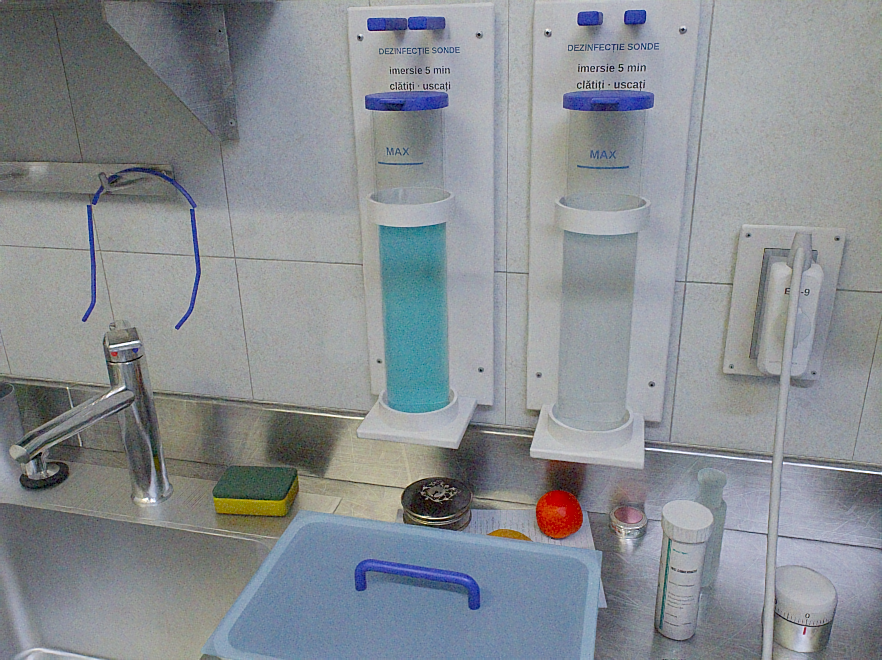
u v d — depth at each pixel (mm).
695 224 803
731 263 808
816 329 796
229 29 851
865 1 693
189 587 954
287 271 946
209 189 932
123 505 972
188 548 932
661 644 736
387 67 807
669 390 878
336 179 885
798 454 867
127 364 902
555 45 758
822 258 768
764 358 761
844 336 807
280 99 866
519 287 877
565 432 810
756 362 824
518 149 820
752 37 726
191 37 800
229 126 881
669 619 734
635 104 679
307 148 880
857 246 771
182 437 1059
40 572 1015
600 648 733
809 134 744
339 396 995
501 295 886
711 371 857
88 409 849
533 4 763
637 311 837
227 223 943
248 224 936
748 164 768
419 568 625
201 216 948
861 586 804
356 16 796
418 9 778
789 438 863
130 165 932
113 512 959
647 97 686
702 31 735
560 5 743
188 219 955
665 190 782
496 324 902
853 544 866
